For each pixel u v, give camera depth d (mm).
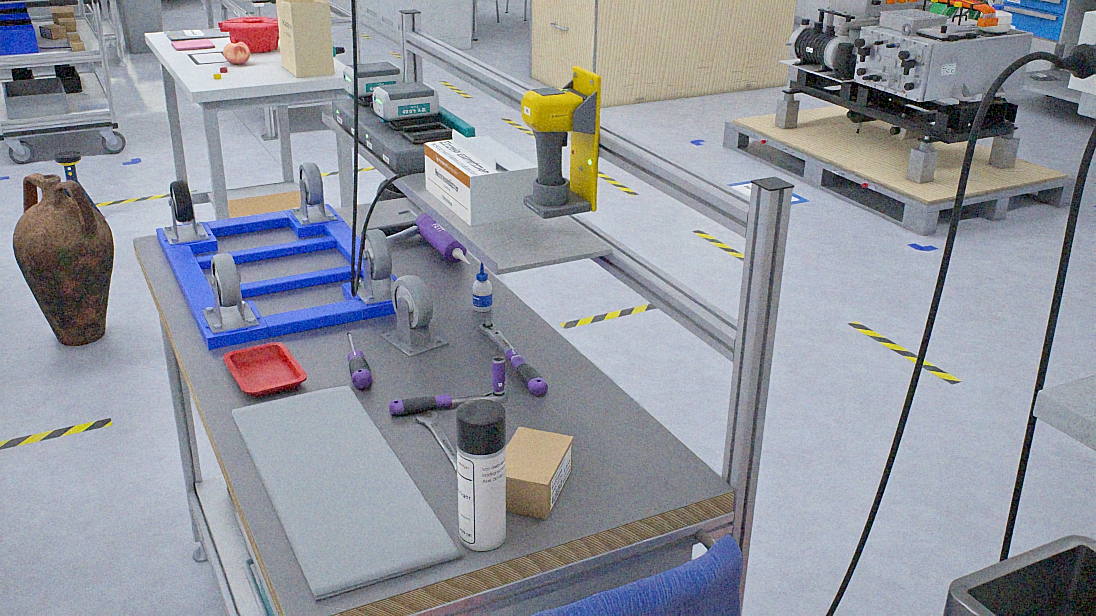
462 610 1405
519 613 1514
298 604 1318
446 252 2282
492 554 1411
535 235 1806
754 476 1560
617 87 6980
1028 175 5297
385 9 8793
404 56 2511
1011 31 5204
